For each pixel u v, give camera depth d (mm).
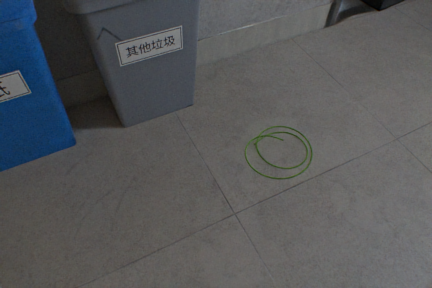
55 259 809
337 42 1364
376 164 999
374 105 1149
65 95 1071
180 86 1023
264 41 1310
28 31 682
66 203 901
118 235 850
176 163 987
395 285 786
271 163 993
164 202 908
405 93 1189
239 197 922
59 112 885
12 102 789
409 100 1168
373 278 796
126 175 959
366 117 1114
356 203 918
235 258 820
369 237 859
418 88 1207
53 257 812
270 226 872
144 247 832
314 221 883
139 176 957
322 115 1115
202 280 787
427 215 899
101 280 782
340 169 985
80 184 938
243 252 829
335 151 1025
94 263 806
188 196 921
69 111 1105
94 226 863
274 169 981
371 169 987
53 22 888
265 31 1272
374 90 1194
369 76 1240
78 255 817
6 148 893
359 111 1130
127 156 999
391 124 1097
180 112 1112
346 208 908
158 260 814
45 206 895
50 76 802
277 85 1200
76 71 1033
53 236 844
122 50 821
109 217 879
